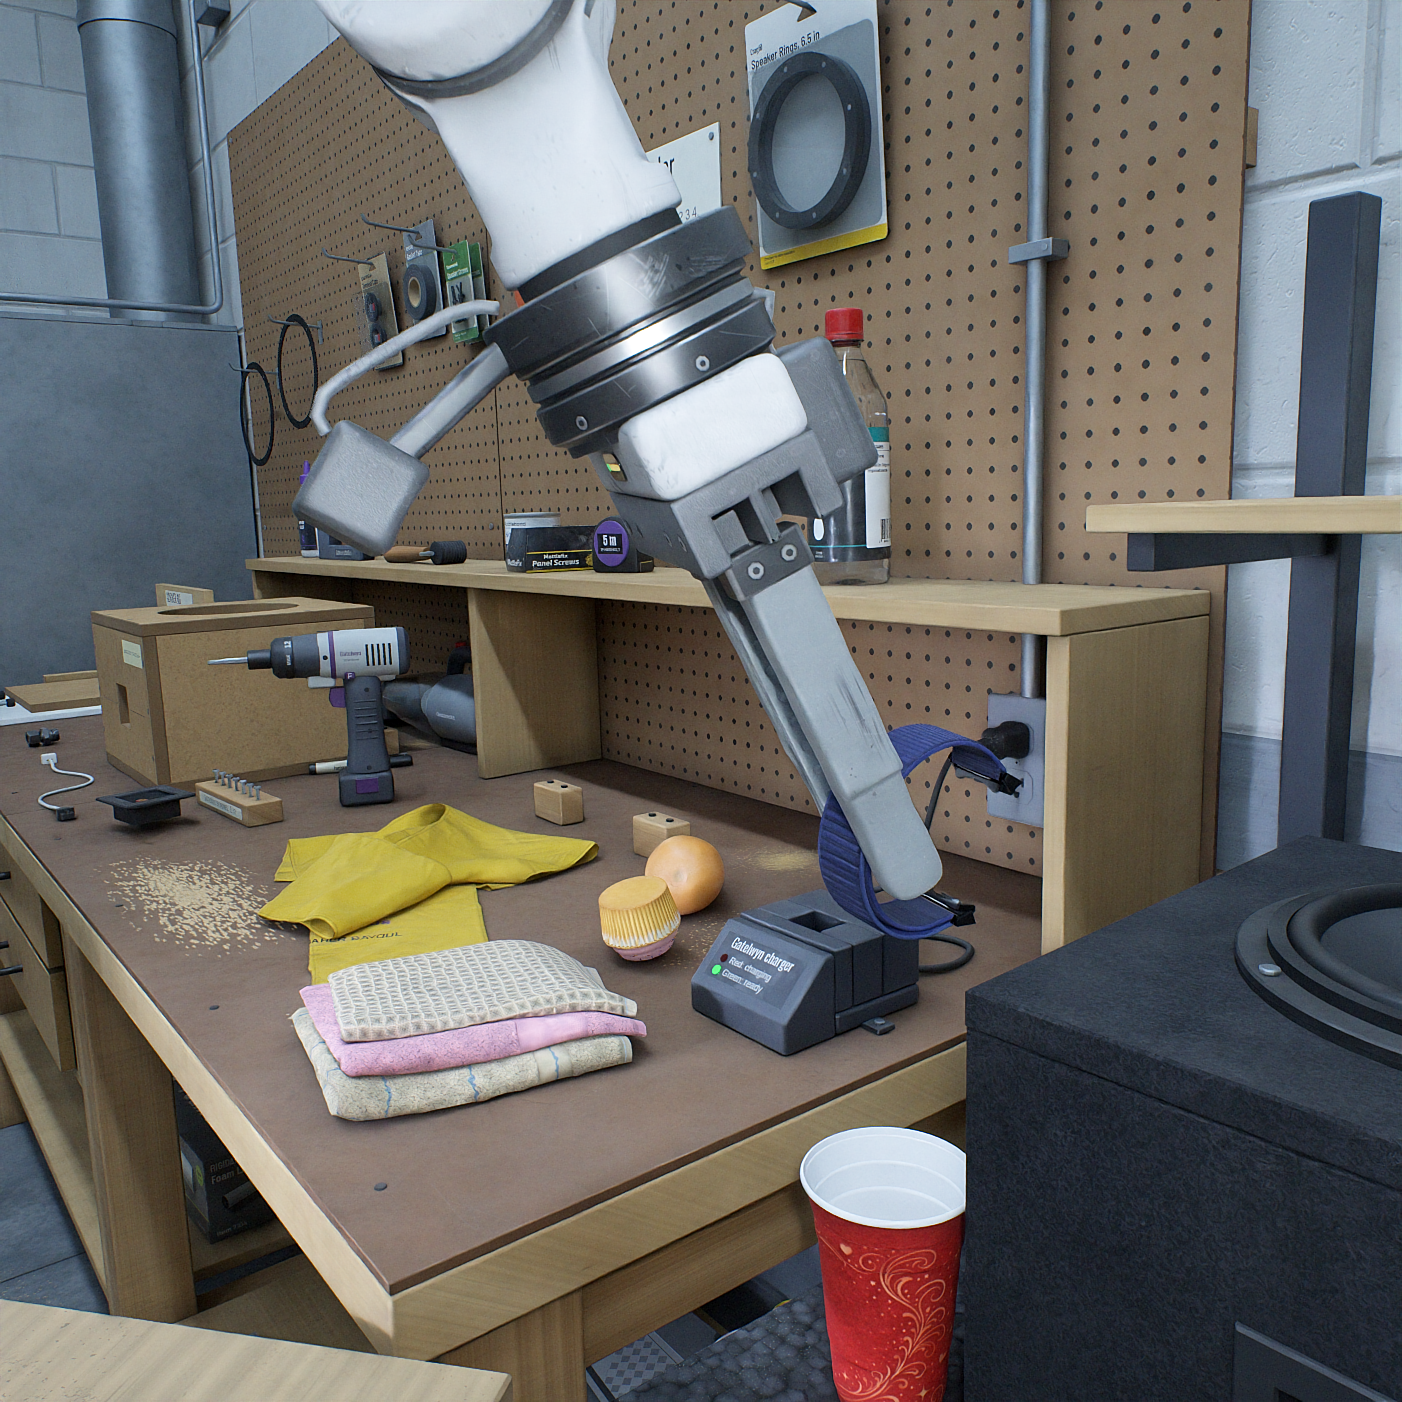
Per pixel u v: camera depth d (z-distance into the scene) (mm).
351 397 2212
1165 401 940
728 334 279
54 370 2499
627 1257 630
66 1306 1867
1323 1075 386
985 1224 469
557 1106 704
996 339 1059
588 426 283
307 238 2286
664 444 268
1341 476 822
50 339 2489
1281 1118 372
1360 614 866
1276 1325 382
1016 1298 462
